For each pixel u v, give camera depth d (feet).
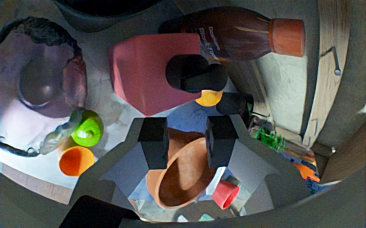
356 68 0.460
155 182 0.596
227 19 0.457
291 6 0.510
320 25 0.405
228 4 0.760
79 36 0.536
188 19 0.592
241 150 0.166
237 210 3.569
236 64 1.184
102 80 0.691
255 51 0.482
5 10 0.233
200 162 0.952
